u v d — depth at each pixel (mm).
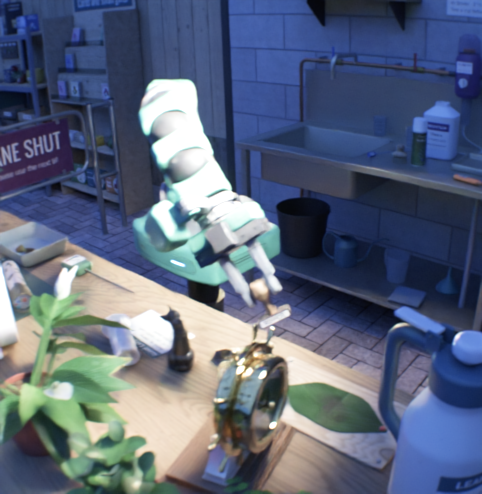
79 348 846
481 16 2299
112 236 3901
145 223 770
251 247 788
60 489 737
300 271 2836
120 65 3832
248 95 3421
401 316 653
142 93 4053
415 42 2577
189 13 3508
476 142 2528
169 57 3774
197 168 791
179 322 978
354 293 2620
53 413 653
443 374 572
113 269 1386
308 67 3056
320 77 3004
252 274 3059
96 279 1339
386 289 2627
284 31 3073
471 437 571
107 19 3635
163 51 3793
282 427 818
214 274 1449
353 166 2340
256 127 3469
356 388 921
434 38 2502
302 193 3299
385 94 2775
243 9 3208
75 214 4327
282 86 3224
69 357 1043
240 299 3037
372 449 786
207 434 792
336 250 2846
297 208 3114
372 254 2980
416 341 640
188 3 3482
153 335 1108
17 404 694
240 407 638
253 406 634
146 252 1596
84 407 731
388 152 2497
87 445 582
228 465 701
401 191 2933
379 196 3039
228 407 649
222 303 1702
